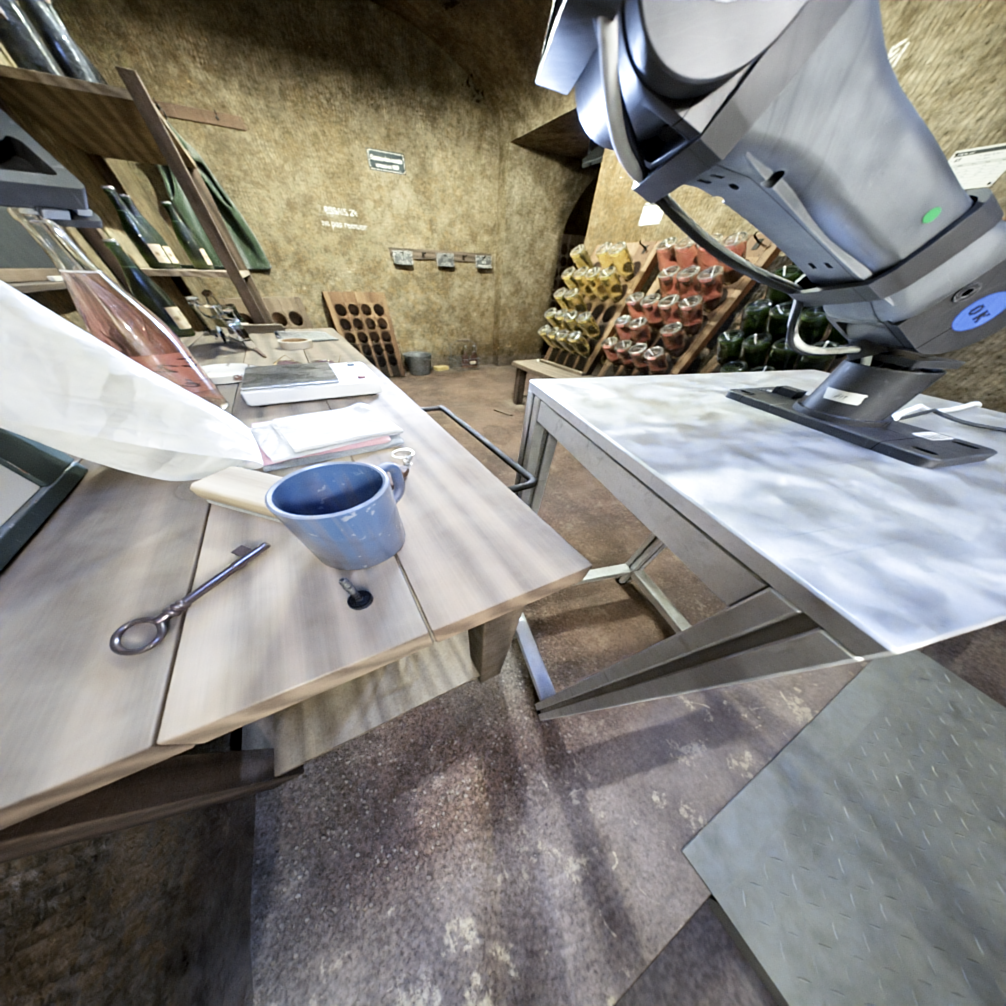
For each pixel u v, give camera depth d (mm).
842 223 159
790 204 155
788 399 318
